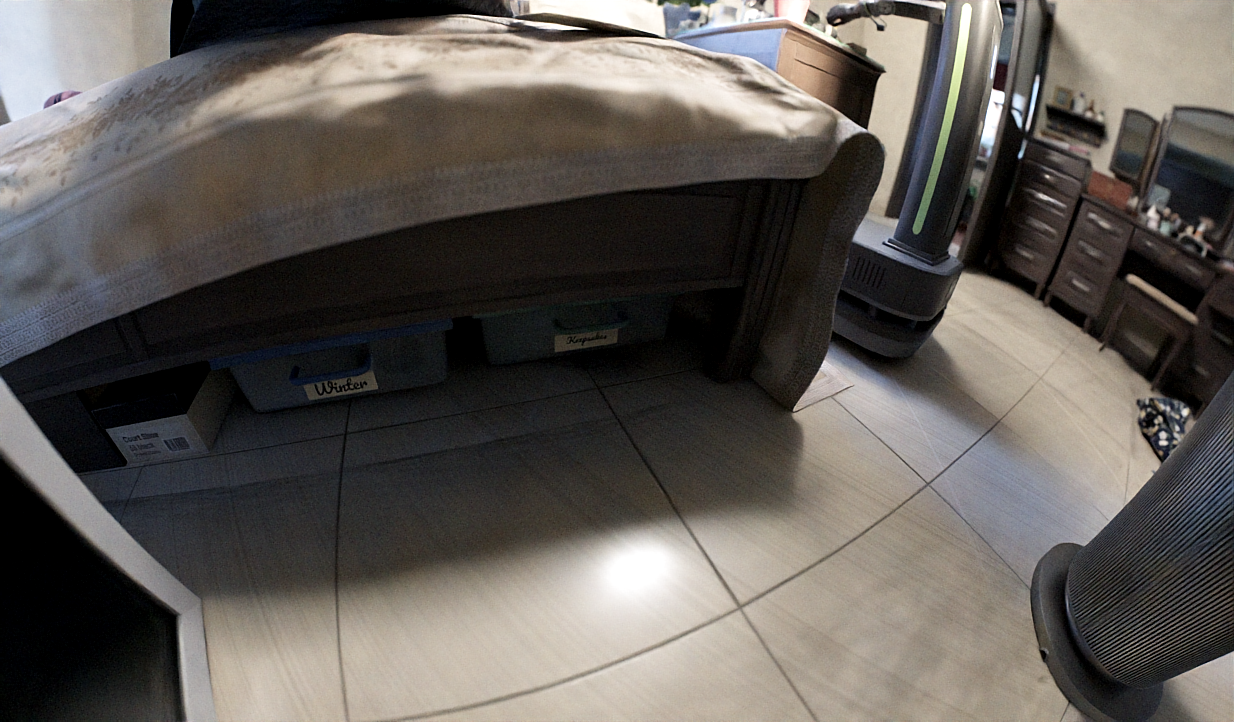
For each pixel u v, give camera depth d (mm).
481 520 435
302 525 378
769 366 688
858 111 1072
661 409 636
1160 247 901
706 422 620
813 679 302
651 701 288
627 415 617
